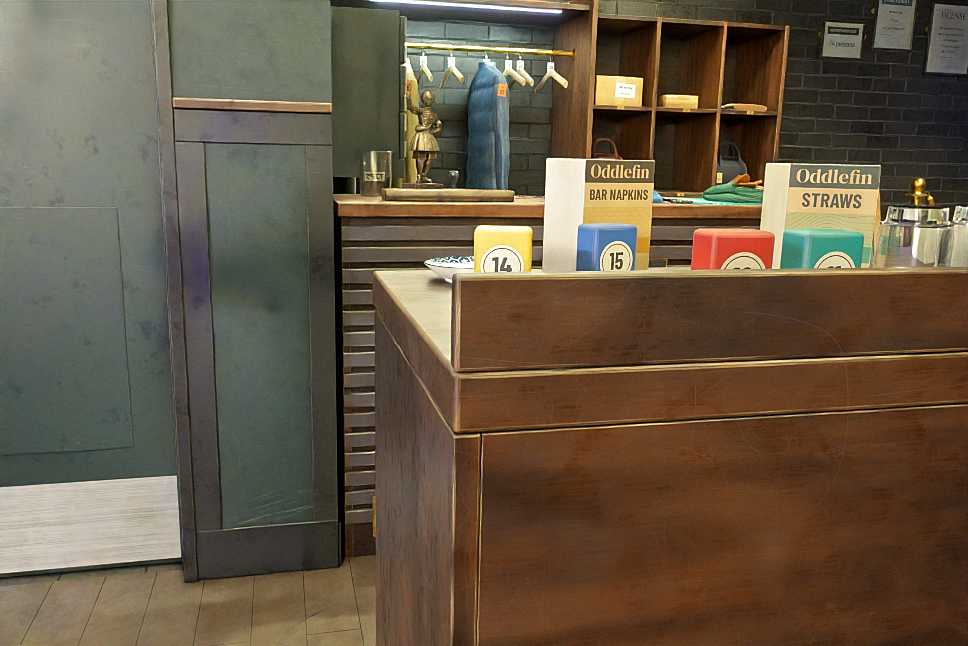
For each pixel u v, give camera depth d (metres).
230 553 1.975
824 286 0.541
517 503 0.519
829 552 0.587
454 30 3.798
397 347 0.735
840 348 0.554
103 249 1.855
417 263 1.988
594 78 3.488
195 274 1.825
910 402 0.577
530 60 3.910
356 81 2.489
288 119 1.805
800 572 0.584
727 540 0.564
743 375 0.540
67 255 1.839
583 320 0.504
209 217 1.814
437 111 3.855
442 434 0.535
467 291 0.483
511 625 0.537
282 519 1.997
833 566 0.590
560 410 0.513
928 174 4.568
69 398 1.903
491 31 3.839
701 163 3.890
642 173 0.842
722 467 0.550
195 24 1.729
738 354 0.536
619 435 0.527
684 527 0.553
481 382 0.497
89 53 1.770
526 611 0.537
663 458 0.538
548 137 4.008
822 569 0.588
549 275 0.495
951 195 4.632
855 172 0.797
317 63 1.802
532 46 3.899
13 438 1.891
